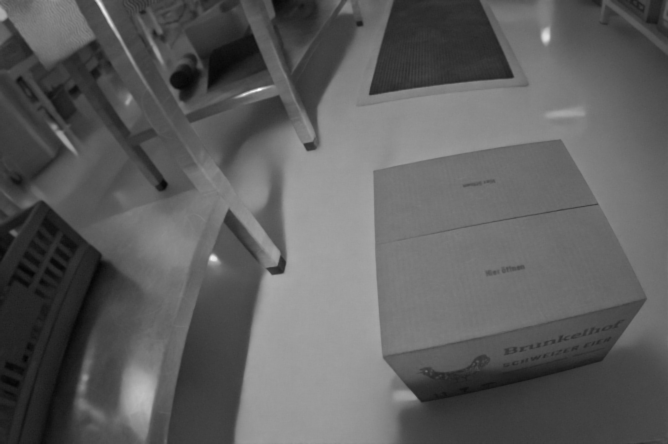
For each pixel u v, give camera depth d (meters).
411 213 0.503
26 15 0.327
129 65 0.291
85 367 0.342
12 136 1.045
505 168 0.547
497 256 0.455
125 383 0.334
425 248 0.467
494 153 0.568
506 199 0.510
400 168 0.557
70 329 0.366
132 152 0.789
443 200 0.514
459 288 0.432
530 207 0.500
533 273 0.440
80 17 0.403
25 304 0.283
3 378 0.284
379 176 0.550
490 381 0.551
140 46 0.296
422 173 0.548
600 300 0.417
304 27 1.031
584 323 0.432
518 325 0.404
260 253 0.659
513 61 1.218
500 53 1.253
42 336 0.308
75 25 0.410
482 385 0.562
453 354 0.422
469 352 0.427
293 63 0.836
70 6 0.372
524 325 0.404
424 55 1.272
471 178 0.537
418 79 1.154
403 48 1.330
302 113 0.868
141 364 0.349
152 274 0.429
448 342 0.396
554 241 0.466
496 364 0.485
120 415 0.310
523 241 0.467
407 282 0.440
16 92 1.009
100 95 0.618
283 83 0.773
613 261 0.446
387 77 1.181
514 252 0.458
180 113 0.401
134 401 0.321
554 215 0.490
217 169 0.505
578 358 0.555
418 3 1.727
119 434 0.296
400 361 0.408
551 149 0.570
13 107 0.977
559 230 0.476
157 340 0.369
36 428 0.264
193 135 0.437
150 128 0.754
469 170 0.547
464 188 0.526
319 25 1.020
